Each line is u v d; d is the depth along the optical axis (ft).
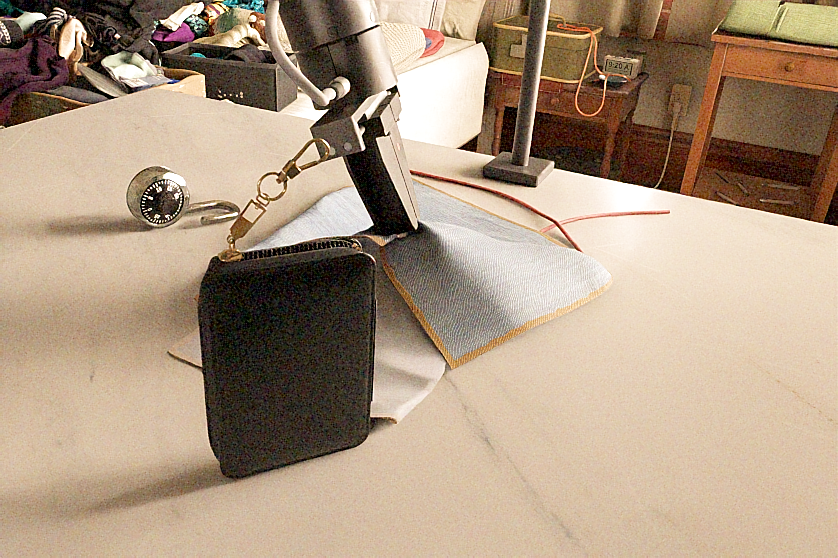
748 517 1.213
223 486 1.202
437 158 2.711
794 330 1.761
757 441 1.387
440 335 1.555
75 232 1.989
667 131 10.231
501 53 9.130
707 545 1.154
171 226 2.059
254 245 1.868
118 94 4.876
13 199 2.155
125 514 1.138
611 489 1.250
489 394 1.465
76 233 1.984
